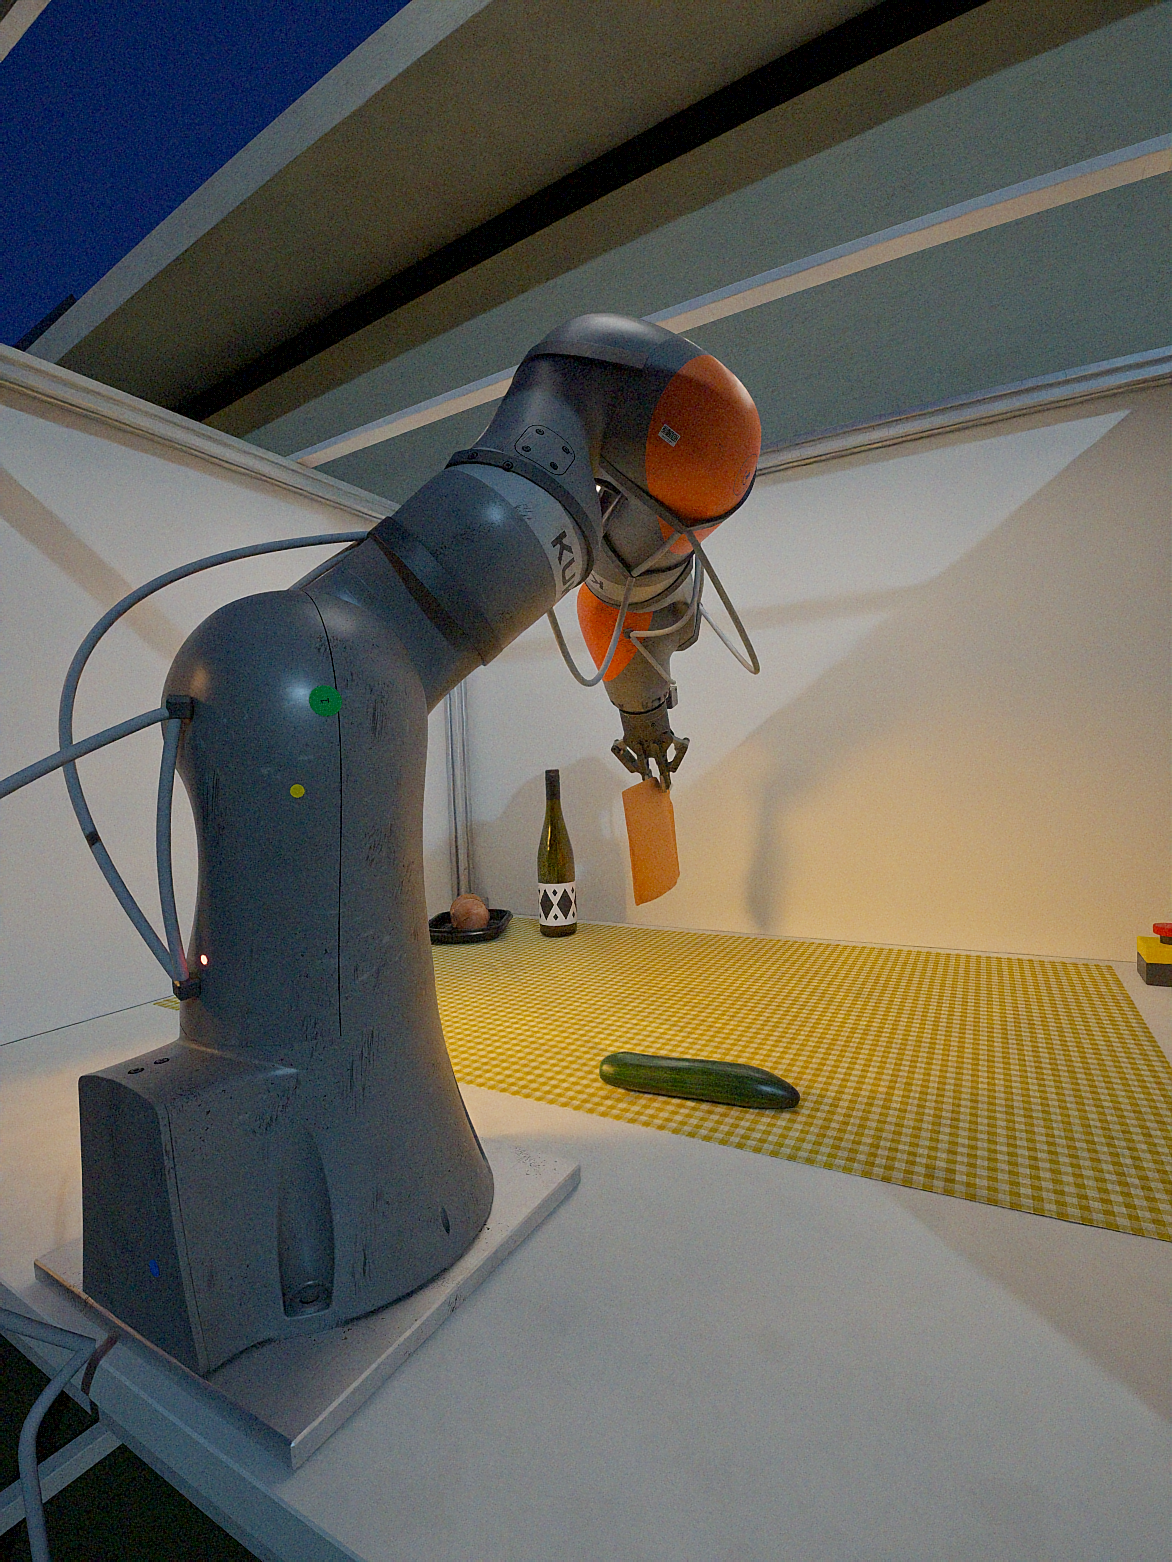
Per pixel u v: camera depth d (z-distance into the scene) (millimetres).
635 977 1092
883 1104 655
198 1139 374
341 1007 425
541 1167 549
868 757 1230
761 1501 299
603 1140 616
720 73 1387
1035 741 1104
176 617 1099
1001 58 1144
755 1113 650
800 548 1273
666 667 1031
